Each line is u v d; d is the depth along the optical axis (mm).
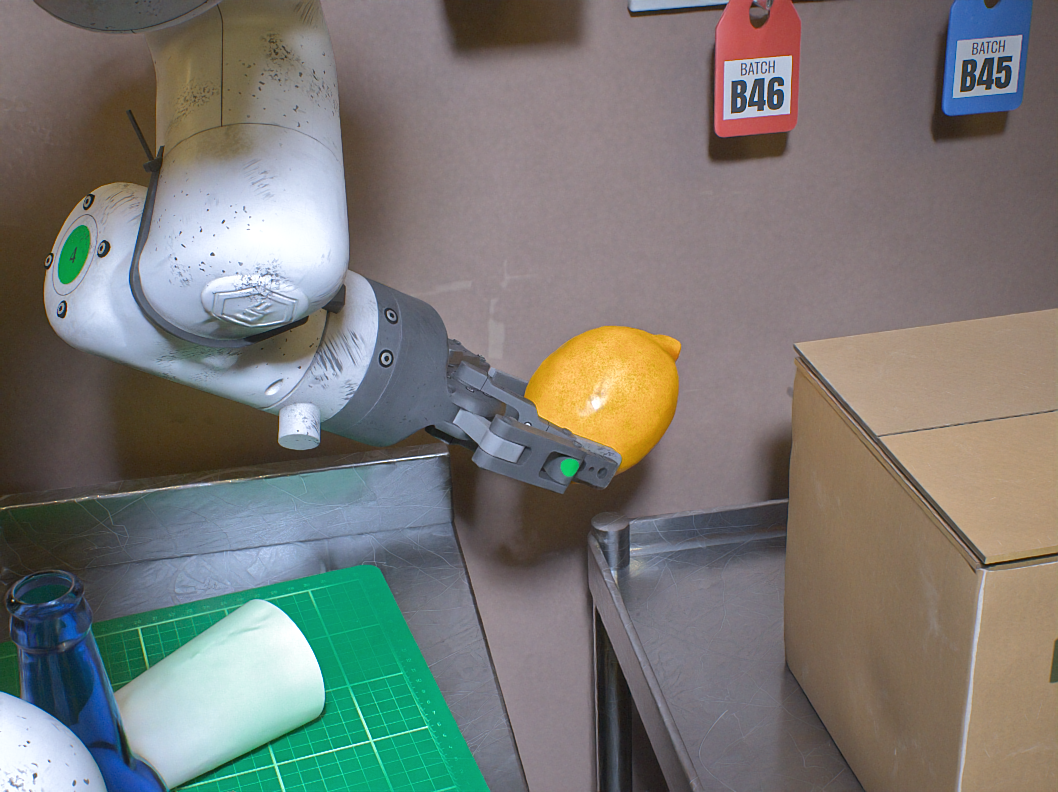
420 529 1008
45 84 884
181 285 610
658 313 1018
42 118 892
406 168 944
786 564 891
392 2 899
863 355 820
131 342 656
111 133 903
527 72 932
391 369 727
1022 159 1017
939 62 977
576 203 974
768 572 1003
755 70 906
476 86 930
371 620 914
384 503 999
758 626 951
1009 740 694
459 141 943
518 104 939
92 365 962
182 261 601
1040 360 806
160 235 608
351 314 713
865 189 1006
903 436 739
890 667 757
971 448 727
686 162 975
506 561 1080
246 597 940
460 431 758
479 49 920
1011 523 669
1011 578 655
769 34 899
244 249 590
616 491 1071
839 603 812
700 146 972
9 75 878
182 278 606
